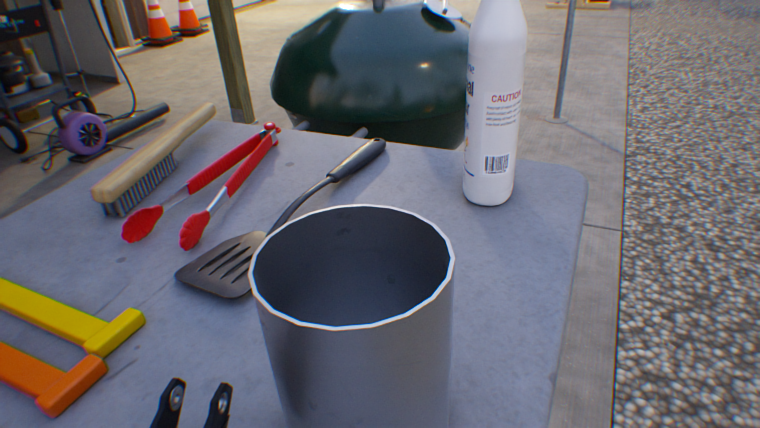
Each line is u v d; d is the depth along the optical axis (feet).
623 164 7.117
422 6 3.124
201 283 1.382
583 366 4.118
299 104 3.022
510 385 1.084
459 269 1.434
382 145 2.104
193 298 1.384
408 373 0.739
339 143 2.234
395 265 0.986
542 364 1.128
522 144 7.852
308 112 2.995
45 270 1.530
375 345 0.682
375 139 2.143
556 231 1.570
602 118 8.597
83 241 1.659
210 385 1.125
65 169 7.954
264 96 10.526
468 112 1.592
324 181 1.815
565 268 1.413
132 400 1.098
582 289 4.921
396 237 0.947
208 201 1.847
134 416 1.062
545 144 7.811
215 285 1.373
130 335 1.265
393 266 0.990
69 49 12.140
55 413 1.057
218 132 2.423
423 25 2.990
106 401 1.099
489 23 1.416
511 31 1.407
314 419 0.789
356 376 0.713
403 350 0.709
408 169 1.983
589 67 11.147
